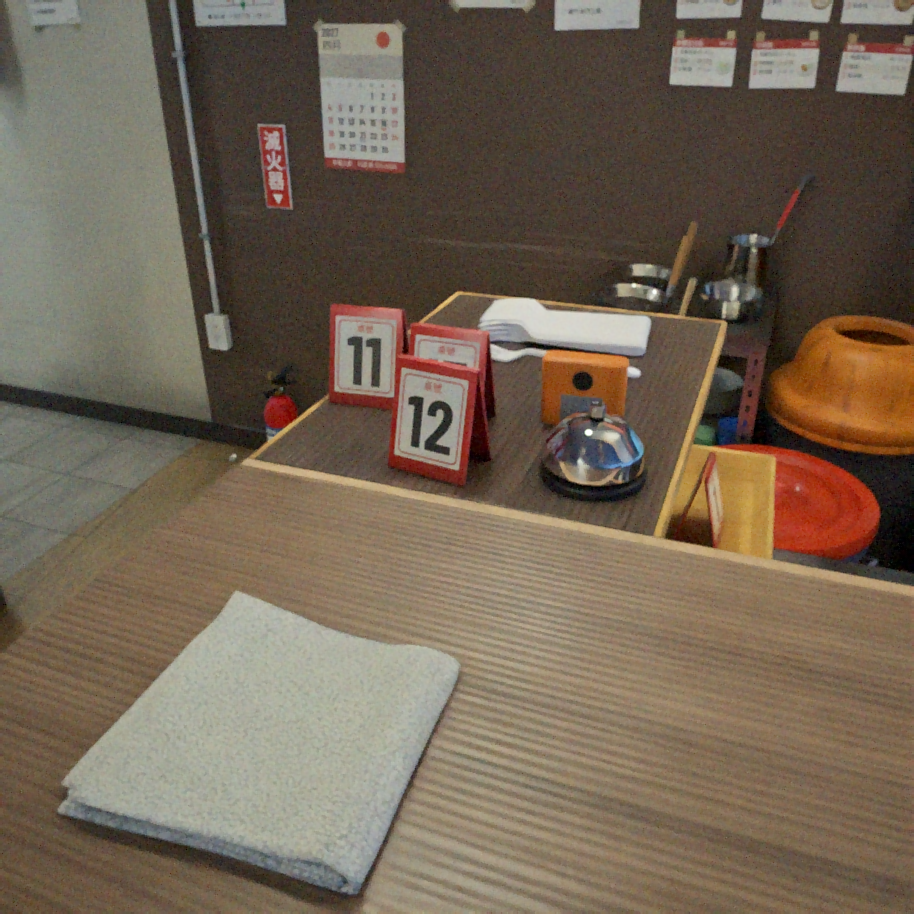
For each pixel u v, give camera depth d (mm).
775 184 2067
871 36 1853
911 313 2084
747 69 1975
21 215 3020
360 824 362
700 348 900
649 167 2159
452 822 381
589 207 2263
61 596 2340
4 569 2455
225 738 414
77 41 2608
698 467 1062
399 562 561
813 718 433
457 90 2249
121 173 2774
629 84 2086
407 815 384
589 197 2250
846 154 1979
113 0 2498
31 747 421
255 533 593
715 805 387
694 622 503
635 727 430
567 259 2351
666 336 933
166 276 2900
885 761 407
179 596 530
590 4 2035
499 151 2283
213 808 372
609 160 2188
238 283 2802
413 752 405
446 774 405
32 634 498
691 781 399
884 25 1835
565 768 407
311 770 396
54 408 3416
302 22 2319
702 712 438
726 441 2000
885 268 2060
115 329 3101
